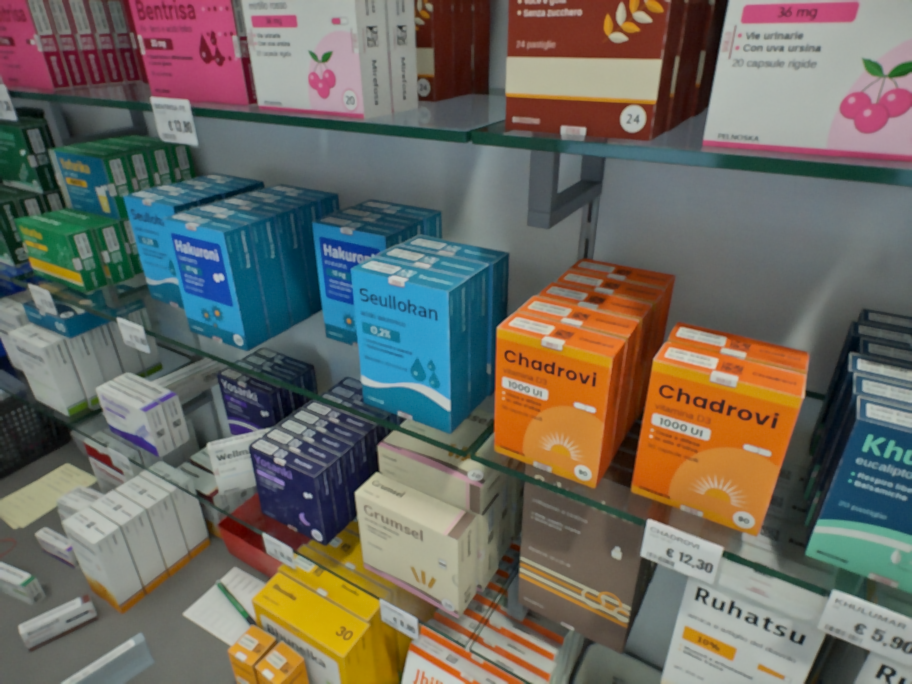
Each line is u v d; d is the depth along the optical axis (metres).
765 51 0.263
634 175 0.534
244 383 0.791
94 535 0.871
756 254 0.507
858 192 0.452
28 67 0.591
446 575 0.573
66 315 0.870
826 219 0.470
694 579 0.415
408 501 0.586
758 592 0.392
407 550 0.591
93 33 0.605
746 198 0.493
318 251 0.574
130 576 0.925
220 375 0.811
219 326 0.604
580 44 0.304
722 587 0.405
